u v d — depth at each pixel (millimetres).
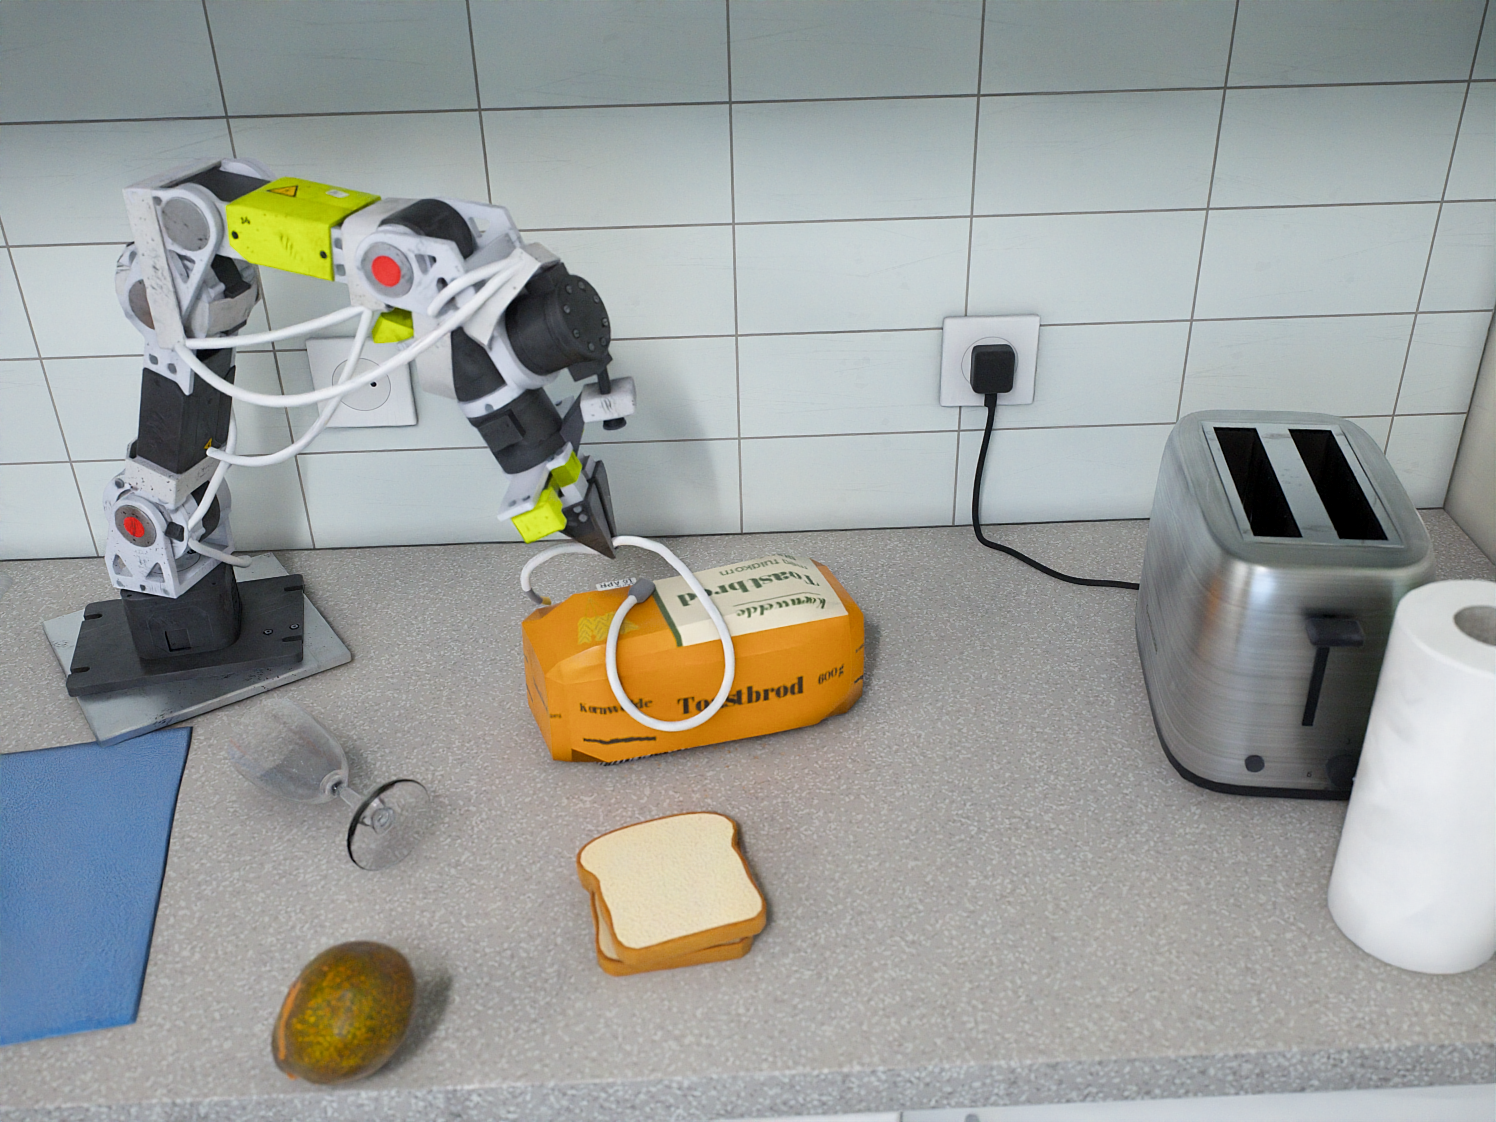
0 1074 864
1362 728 1005
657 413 1318
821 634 1073
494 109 1174
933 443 1345
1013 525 1390
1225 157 1218
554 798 1066
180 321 1006
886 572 1322
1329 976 909
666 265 1247
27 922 966
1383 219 1252
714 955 924
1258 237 1256
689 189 1214
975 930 948
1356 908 920
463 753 1112
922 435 1340
